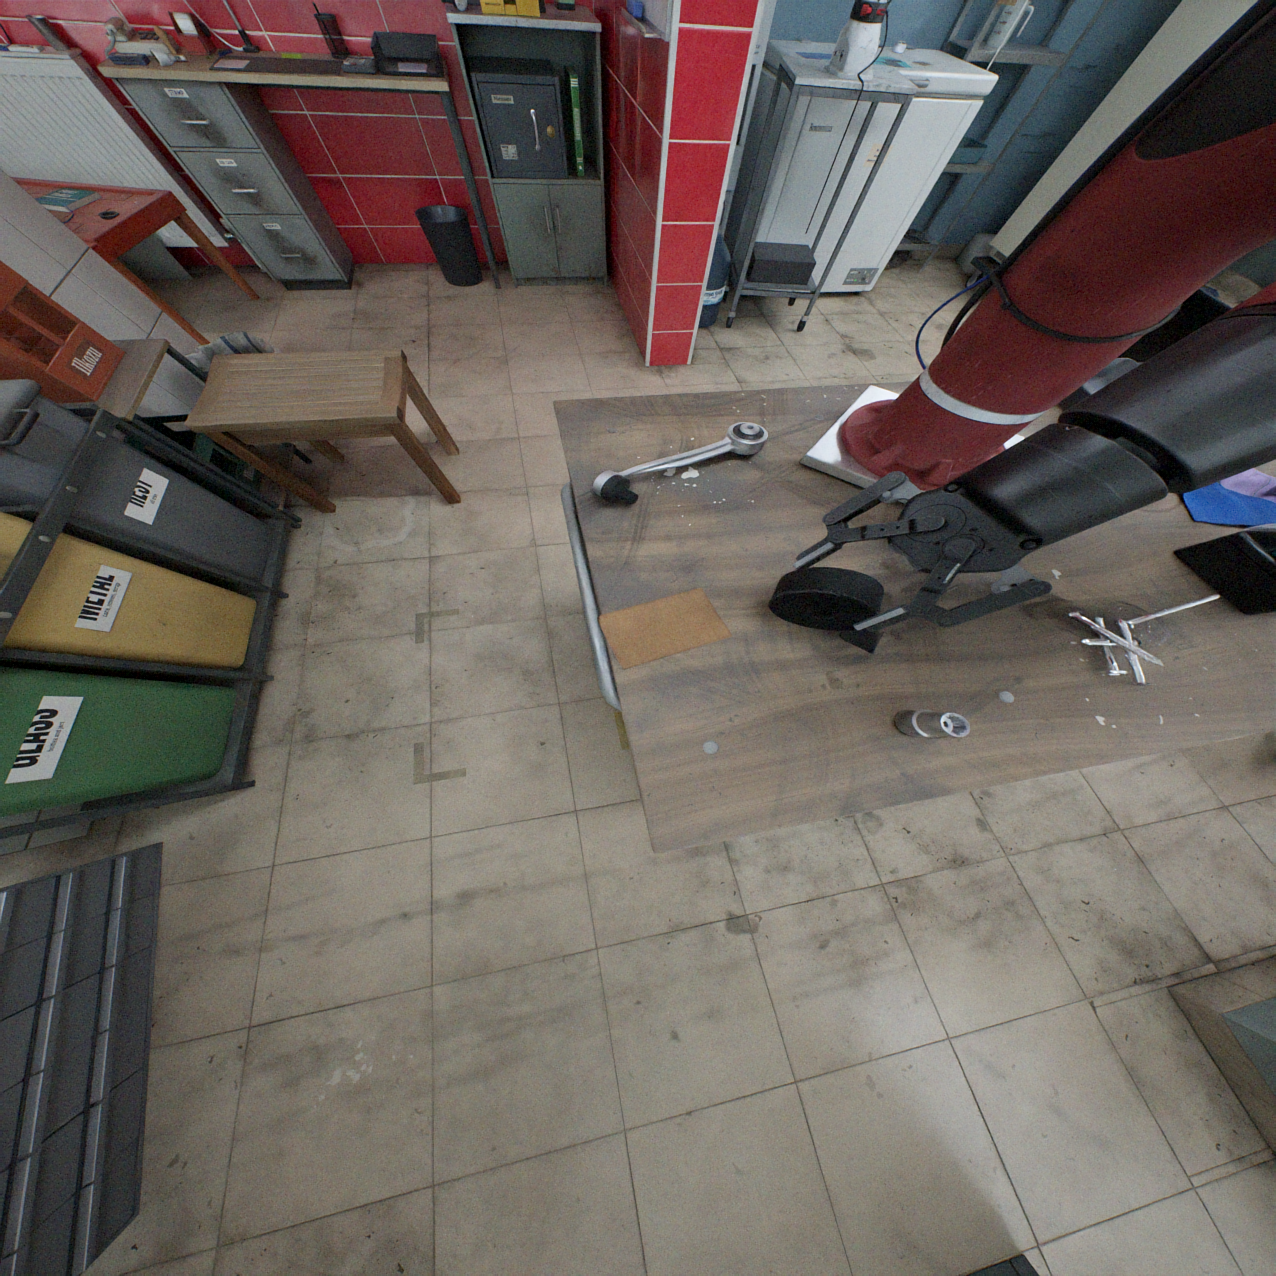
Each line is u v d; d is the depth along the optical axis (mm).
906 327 2190
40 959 691
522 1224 698
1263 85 162
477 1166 725
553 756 1059
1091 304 251
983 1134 779
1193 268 224
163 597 891
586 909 910
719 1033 826
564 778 1035
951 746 312
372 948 858
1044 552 411
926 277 2486
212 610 1001
